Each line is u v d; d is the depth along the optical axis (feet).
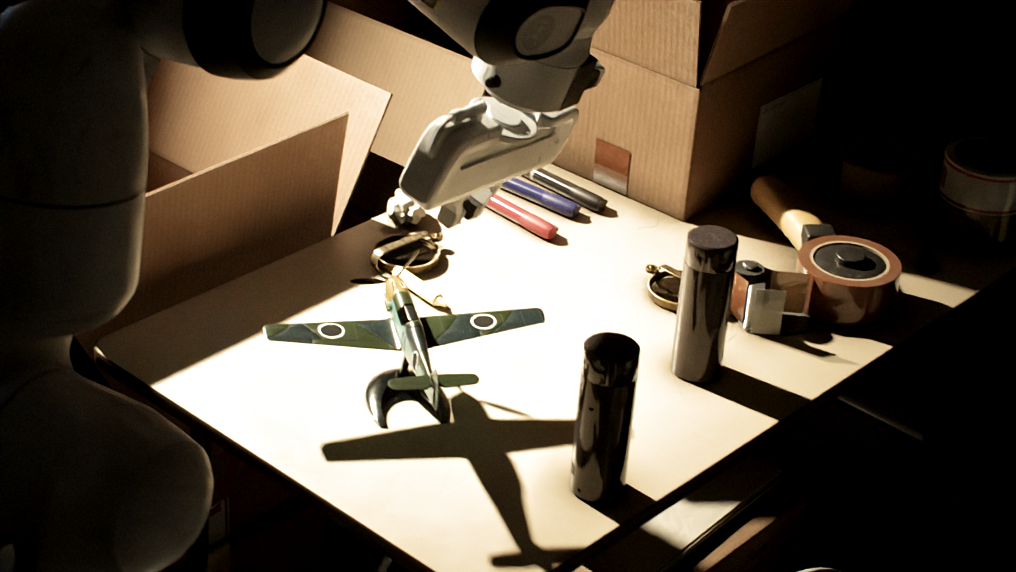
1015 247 7.246
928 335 6.776
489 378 6.289
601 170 7.426
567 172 7.540
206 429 5.990
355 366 6.298
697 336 6.250
